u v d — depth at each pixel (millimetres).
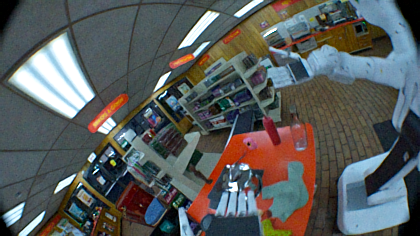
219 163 711
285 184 296
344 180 266
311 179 247
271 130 457
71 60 312
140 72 1747
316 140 930
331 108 943
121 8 350
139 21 642
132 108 3309
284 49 2051
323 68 188
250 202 163
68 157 928
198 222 403
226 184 372
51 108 305
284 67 302
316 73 224
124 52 904
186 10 925
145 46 1150
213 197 502
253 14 2117
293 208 213
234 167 415
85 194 1632
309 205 185
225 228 99
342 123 686
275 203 277
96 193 1925
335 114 840
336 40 850
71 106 611
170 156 747
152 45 1260
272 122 443
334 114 856
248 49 3180
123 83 1520
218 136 2843
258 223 94
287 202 245
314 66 215
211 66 4463
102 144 2556
